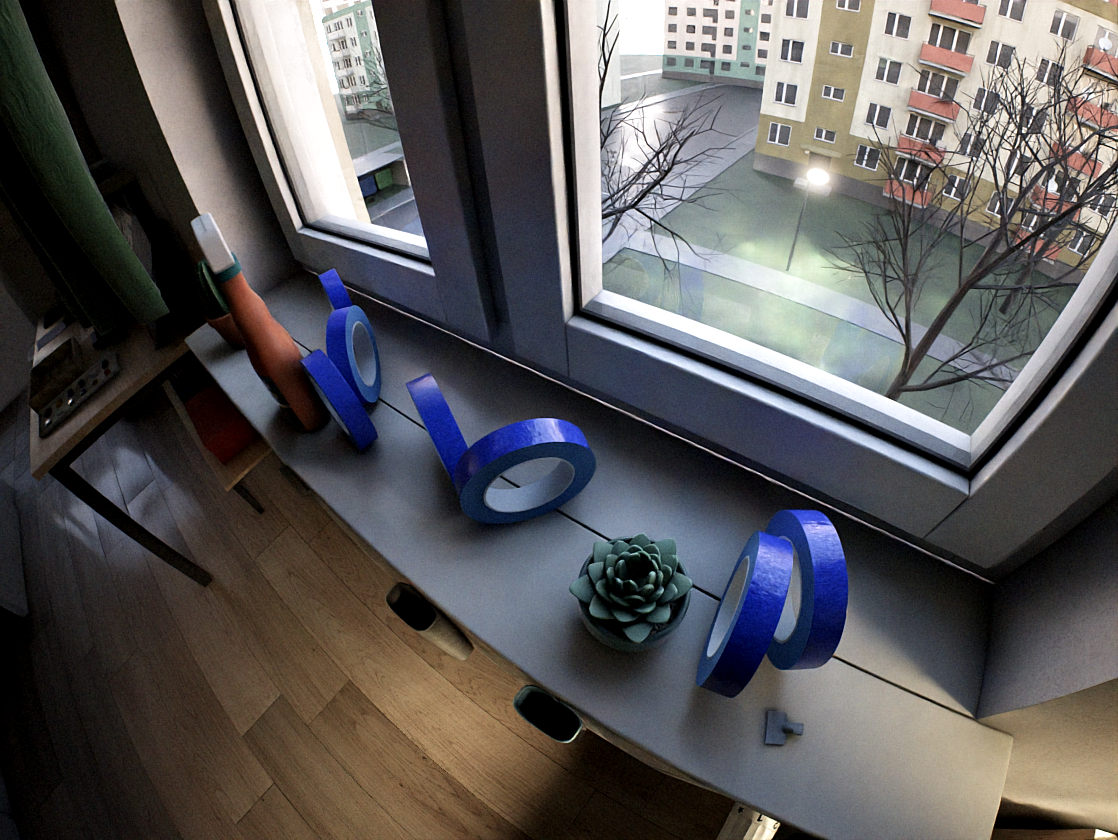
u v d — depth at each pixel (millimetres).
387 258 548
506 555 389
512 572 377
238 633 1097
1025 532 245
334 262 645
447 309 533
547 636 337
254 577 1234
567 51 258
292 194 626
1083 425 180
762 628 229
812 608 237
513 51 259
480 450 331
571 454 355
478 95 301
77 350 926
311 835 727
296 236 676
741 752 262
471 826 783
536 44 248
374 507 427
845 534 377
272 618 1141
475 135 357
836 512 394
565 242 370
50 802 573
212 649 1051
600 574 296
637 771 870
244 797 766
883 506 328
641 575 290
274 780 813
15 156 309
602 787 848
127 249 458
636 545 296
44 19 753
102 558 1233
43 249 409
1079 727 167
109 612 1084
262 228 699
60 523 1330
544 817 801
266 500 1446
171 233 847
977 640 284
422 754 904
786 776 244
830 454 332
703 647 322
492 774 875
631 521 407
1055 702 173
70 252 439
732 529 393
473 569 380
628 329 406
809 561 252
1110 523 192
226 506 1426
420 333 620
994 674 250
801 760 251
